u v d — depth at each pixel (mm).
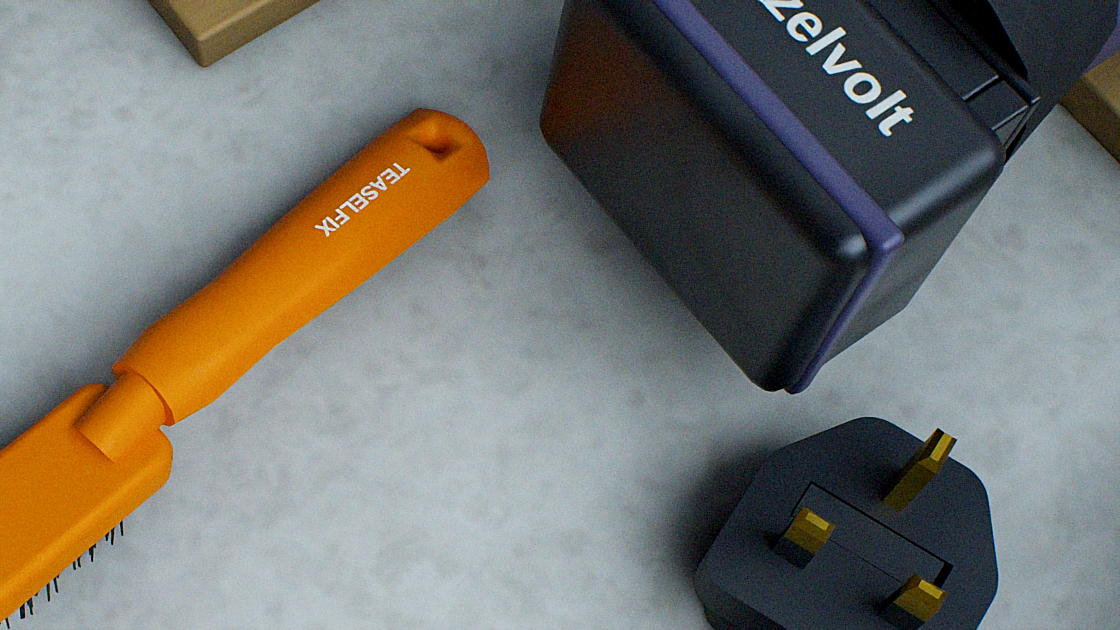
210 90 385
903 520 326
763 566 322
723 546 324
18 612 342
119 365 329
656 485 353
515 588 345
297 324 342
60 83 385
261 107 384
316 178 377
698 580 331
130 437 326
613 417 358
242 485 352
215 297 336
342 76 387
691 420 358
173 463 354
